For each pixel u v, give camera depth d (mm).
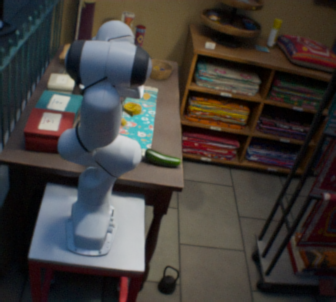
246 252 2470
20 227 1808
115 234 1467
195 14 2853
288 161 3072
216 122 2865
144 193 1698
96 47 1003
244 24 2703
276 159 3063
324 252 2220
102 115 1034
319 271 2206
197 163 3099
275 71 2807
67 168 1571
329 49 2717
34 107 1861
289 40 2721
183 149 3005
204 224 2601
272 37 2750
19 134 1680
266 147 3093
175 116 2023
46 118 1643
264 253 2251
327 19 2843
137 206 1602
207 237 2515
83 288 2054
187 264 2317
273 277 2170
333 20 2845
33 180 1660
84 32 2772
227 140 3005
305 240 1981
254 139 3150
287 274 2203
